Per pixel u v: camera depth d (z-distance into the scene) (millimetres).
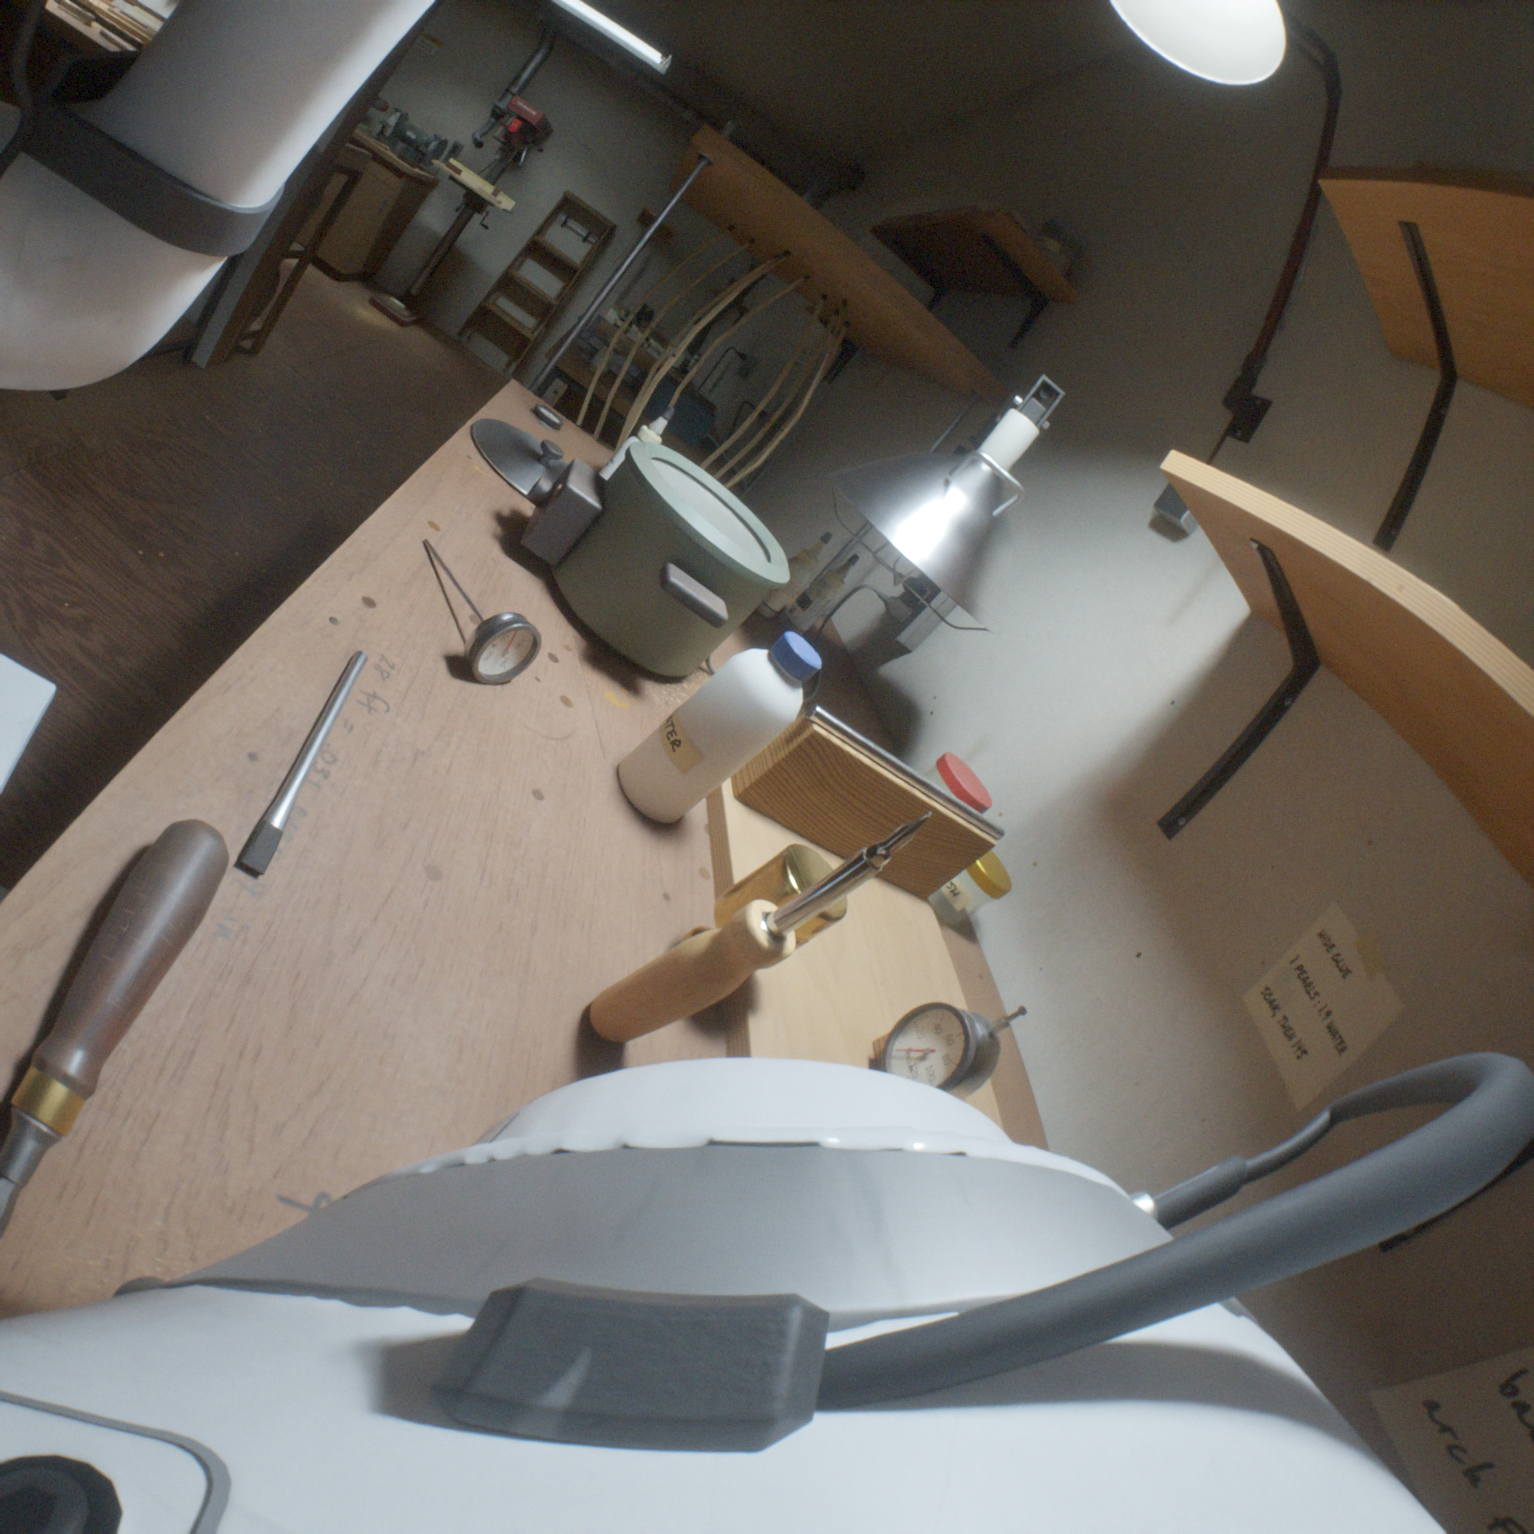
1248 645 399
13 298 128
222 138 132
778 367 2420
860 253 980
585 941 276
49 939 139
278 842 226
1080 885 418
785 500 1633
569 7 3229
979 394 1028
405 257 4560
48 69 1854
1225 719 383
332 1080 157
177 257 147
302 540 1838
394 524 496
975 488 586
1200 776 375
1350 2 382
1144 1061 226
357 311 3826
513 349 4648
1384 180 222
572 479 556
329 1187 119
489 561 543
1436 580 204
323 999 184
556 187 4325
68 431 1498
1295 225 519
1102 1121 209
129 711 1051
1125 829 415
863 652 976
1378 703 215
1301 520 252
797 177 4120
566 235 4403
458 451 689
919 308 990
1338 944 134
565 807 354
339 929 214
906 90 2351
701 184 1248
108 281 142
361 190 3838
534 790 351
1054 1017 337
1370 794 190
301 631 343
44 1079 90
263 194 149
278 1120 133
